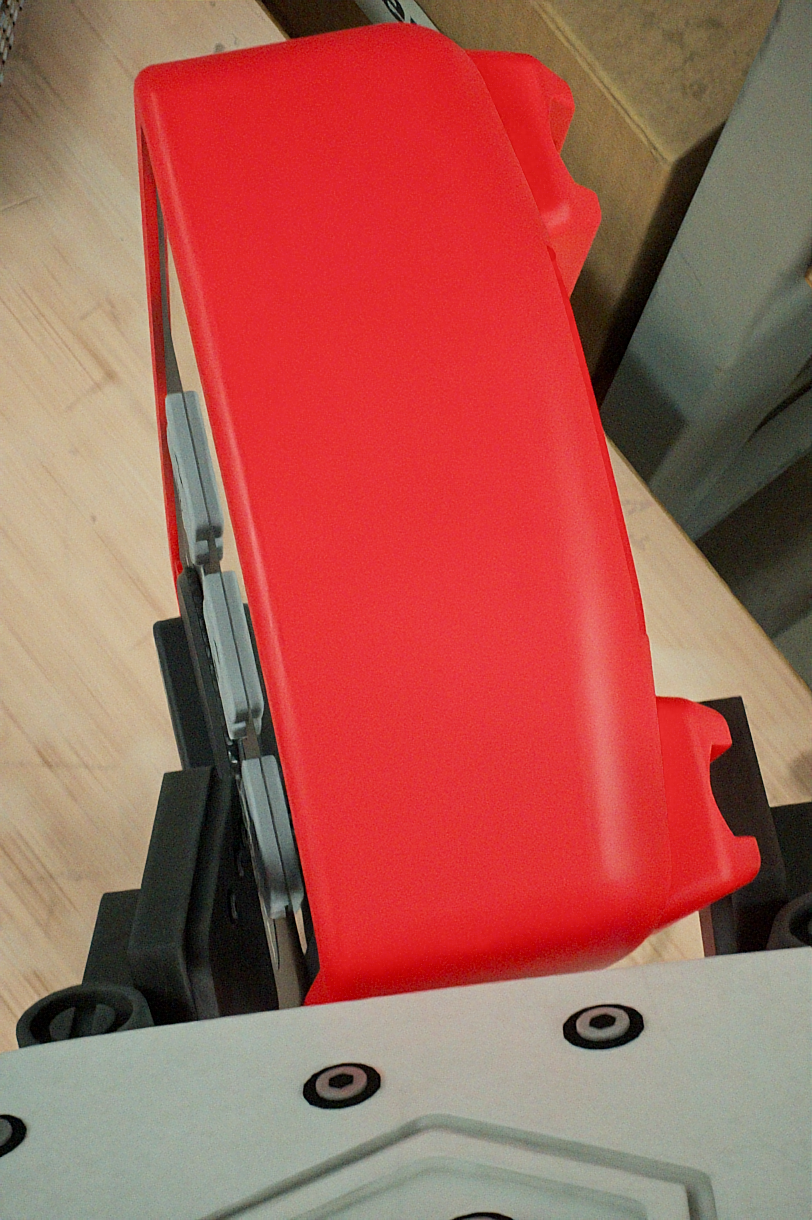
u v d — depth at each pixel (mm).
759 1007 199
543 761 216
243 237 222
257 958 280
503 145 230
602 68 641
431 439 218
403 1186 186
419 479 217
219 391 218
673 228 715
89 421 690
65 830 677
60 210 696
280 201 224
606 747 217
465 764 215
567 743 216
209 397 219
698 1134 185
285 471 216
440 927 216
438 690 215
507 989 207
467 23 710
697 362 694
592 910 217
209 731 317
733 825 250
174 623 334
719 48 641
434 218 224
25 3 692
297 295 221
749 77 516
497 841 216
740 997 201
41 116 699
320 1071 199
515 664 216
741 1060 193
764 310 615
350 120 227
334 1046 203
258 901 287
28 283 694
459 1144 188
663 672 683
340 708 214
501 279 222
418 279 222
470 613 216
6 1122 200
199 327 220
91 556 685
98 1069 205
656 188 659
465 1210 183
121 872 676
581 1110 190
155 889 256
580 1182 182
